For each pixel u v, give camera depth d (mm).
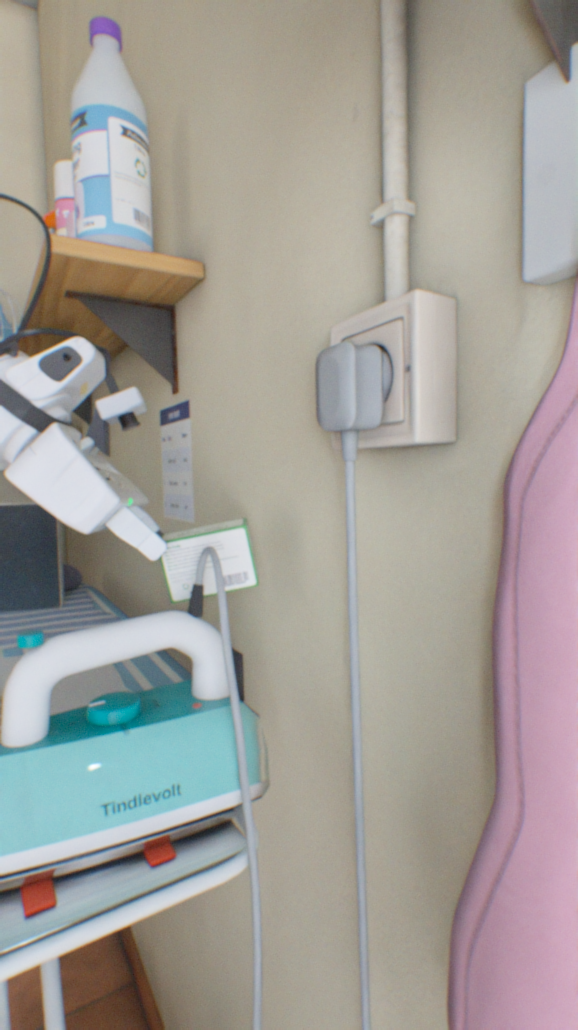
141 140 609
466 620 312
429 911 354
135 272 594
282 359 478
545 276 243
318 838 472
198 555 457
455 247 304
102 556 1245
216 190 579
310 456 448
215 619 654
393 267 326
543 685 191
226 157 553
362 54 362
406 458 348
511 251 273
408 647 357
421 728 350
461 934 230
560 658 185
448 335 302
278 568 507
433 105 312
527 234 245
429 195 318
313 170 420
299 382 456
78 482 362
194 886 335
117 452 1053
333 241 403
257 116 492
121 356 982
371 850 405
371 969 414
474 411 299
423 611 343
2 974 281
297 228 445
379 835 396
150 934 1047
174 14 656
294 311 456
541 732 191
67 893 331
